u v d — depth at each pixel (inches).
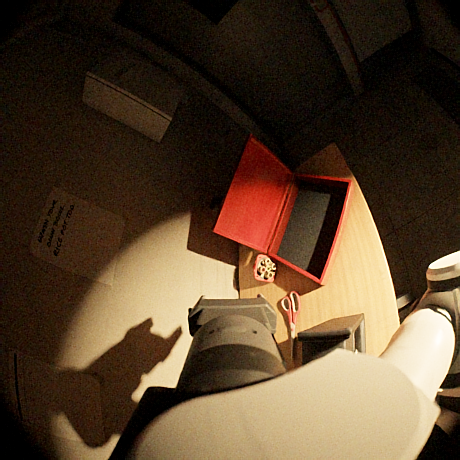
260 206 22.84
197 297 23.16
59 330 8.79
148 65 24.75
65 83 14.70
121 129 22.76
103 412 7.90
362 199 16.65
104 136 19.96
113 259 16.54
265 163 22.01
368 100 40.71
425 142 23.60
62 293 10.56
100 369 10.36
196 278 24.31
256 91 52.32
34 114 10.03
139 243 19.88
